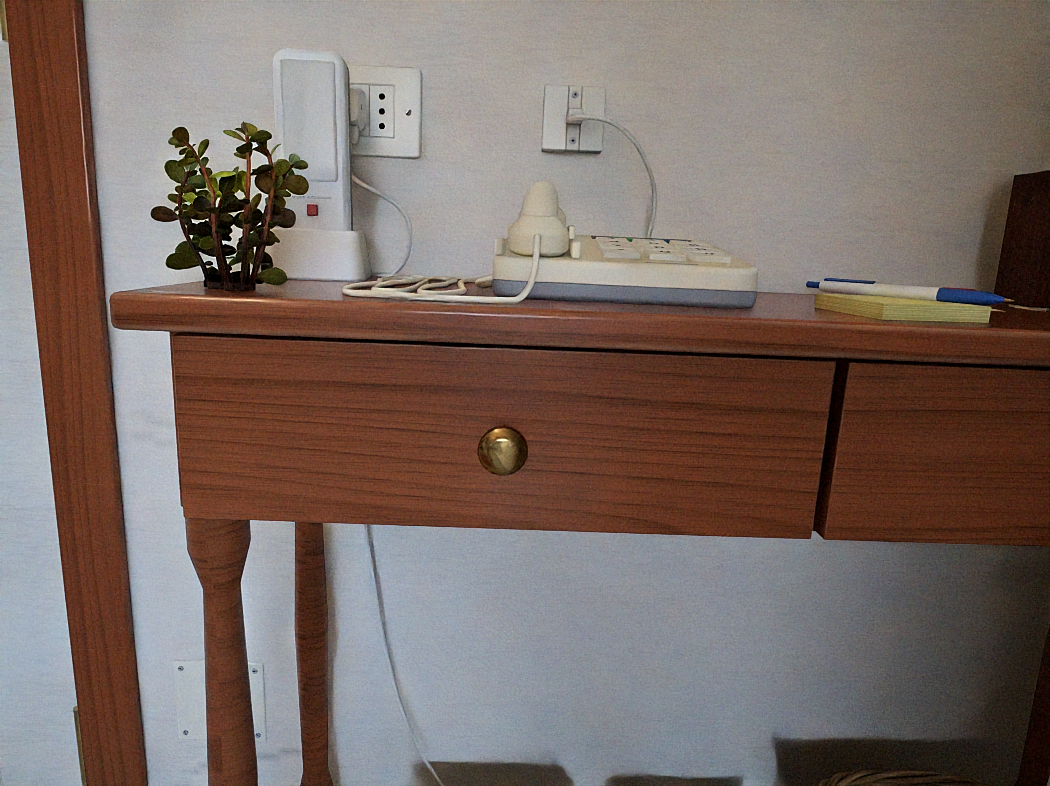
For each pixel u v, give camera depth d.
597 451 0.432
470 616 0.770
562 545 0.754
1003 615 0.779
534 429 0.428
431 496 0.436
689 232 0.686
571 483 0.436
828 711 0.802
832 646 0.784
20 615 0.777
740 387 0.424
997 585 0.771
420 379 0.421
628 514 0.441
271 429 0.426
